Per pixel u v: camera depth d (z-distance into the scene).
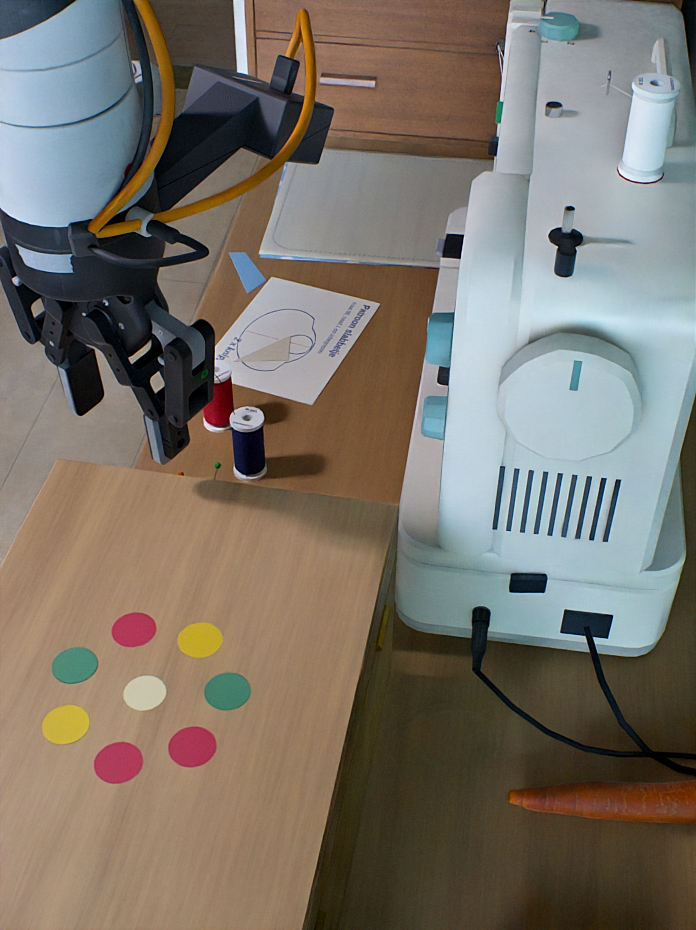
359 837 0.702
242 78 0.659
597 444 0.624
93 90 0.511
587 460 0.673
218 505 0.683
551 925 0.663
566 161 0.691
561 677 0.785
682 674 0.787
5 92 0.504
